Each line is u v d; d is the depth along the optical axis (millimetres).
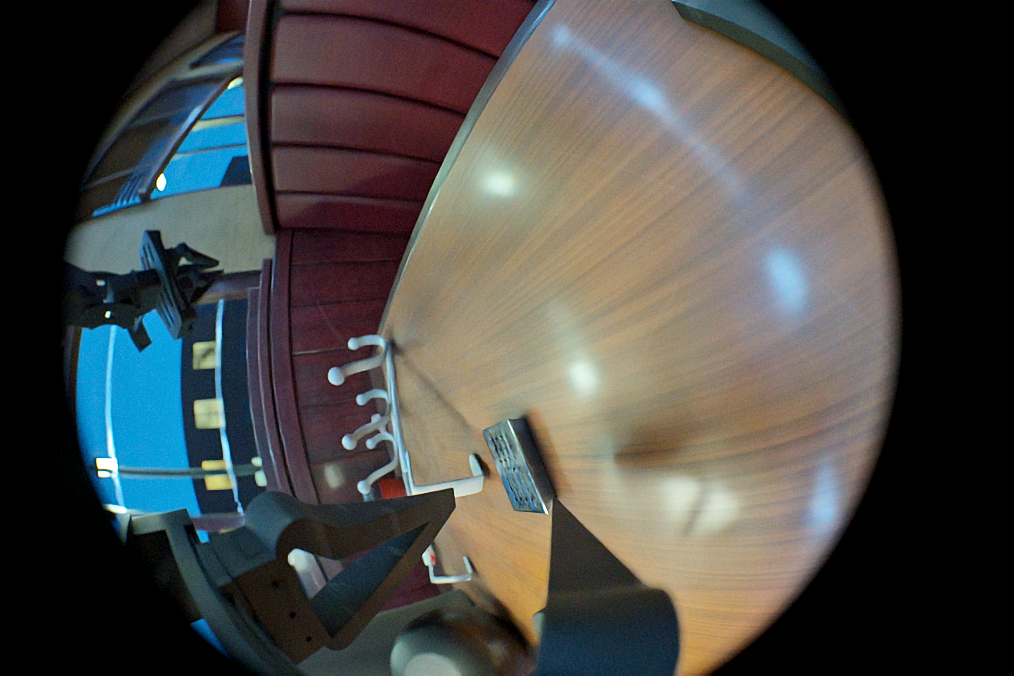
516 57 96
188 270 210
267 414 482
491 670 88
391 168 609
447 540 284
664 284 64
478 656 101
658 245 64
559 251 98
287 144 446
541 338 112
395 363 360
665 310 65
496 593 178
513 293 125
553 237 100
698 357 57
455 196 165
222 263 546
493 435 131
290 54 249
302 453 489
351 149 530
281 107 344
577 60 70
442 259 190
